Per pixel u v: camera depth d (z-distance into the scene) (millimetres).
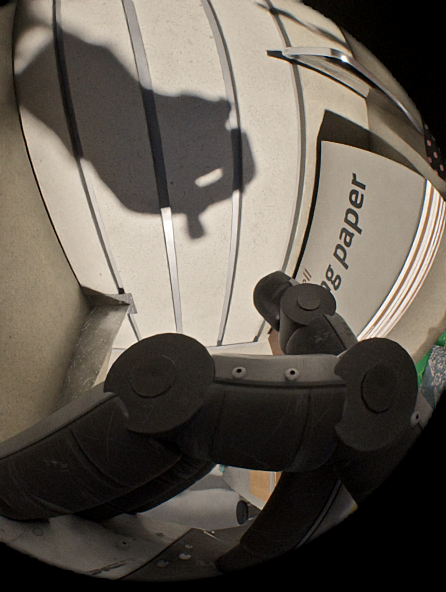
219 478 1176
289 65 71
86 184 185
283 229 188
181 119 130
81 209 193
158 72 100
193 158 154
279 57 64
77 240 218
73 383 186
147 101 128
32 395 134
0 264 126
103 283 260
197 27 59
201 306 277
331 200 124
